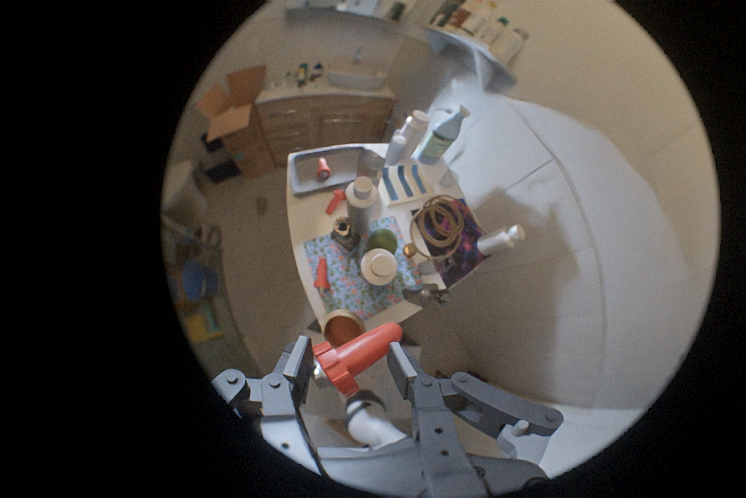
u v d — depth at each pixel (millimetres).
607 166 215
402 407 257
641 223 157
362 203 190
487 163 515
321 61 430
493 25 175
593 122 203
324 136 815
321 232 263
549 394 392
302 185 261
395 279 320
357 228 258
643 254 151
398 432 89
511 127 398
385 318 270
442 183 540
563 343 375
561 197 348
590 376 216
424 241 402
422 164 523
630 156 149
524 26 162
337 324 203
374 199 203
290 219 225
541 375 461
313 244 242
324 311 205
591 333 277
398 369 53
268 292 484
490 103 414
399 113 855
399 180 434
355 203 184
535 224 437
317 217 267
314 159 296
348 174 346
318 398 138
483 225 611
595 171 249
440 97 565
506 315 619
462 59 401
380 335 73
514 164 437
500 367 746
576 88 192
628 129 127
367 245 275
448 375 897
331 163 325
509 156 441
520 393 613
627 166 165
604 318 243
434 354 952
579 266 332
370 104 799
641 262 156
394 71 762
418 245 391
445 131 401
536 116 325
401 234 374
